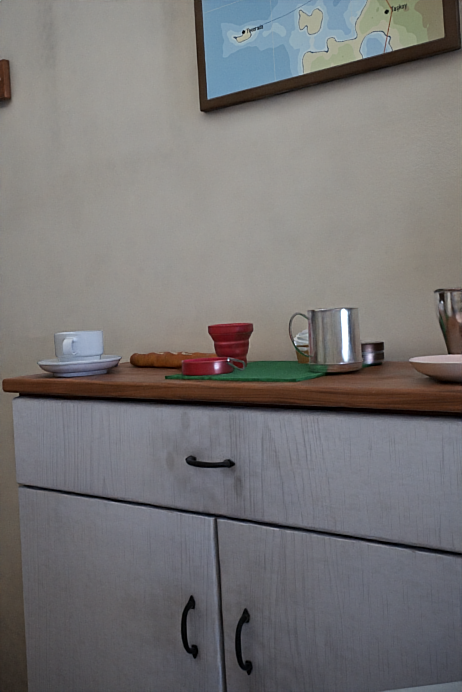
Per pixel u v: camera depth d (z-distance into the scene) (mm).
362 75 1327
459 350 1092
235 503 1091
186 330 1578
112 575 1244
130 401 1234
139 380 1210
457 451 894
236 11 1470
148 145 1633
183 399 1138
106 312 1719
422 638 924
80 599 1292
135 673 1217
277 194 1437
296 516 1029
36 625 1363
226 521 1101
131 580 1219
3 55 1927
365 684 971
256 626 1072
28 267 1881
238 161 1491
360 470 970
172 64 1589
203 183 1544
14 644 1940
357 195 1337
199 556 1133
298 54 1388
